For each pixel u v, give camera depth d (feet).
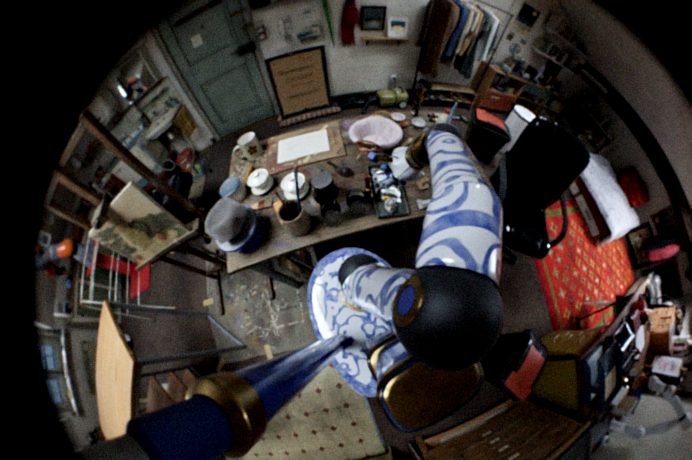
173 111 2.456
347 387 4.389
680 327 2.001
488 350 0.457
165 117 2.527
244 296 4.488
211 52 1.722
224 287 4.455
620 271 6.224
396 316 0.521
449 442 3.673
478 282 0.444
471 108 6.504
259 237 2.299
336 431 4.150
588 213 5.965
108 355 0.985
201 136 4.561
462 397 0.746
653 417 1.425
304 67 3.989
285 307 4.559
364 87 5.732
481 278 0.455
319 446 4.017
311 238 2.403
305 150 2.604
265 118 5.539
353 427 4.214
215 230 1.629
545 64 3.993
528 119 4.360
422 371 0.752
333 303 2.075
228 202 1.711
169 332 3.969
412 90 5.659
